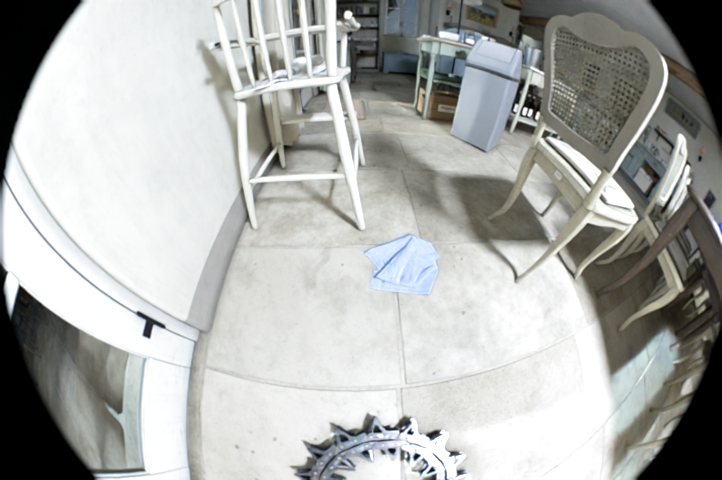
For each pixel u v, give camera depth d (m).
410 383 0.482
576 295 0.607
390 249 0.778
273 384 0.464
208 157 0.570
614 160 0.226
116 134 0.186
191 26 0.264
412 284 0.663
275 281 0.685
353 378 0.493
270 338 0.555
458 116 1.329
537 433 0.291
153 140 0.310
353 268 0.729
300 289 0.671
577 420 0.256
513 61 0.806
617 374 0.290
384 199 0.961
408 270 0.700
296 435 0.366
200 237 0.553
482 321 0.591
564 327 0.525
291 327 0.584
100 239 0.178
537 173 1.235
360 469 0.306
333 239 0.810
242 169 0.625
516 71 0.861
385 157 1.208
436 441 0.356
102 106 0.119
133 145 0.247
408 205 0.938
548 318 0.563
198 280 0.526
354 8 2.750
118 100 0.157
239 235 0.817
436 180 1.070
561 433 0.251
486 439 0.332
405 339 0.569
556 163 0.461
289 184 1.036
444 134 1.496
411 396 0.456
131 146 0.241
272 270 0.713
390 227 0.852
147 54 0.175
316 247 0.788
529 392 0.403
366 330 0.589
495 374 0.470
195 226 0.528
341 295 0.662
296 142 1.359
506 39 2.579
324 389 0.471
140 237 0.302
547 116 0.431
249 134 0.846
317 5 1.310
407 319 0.610
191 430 0.289
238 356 0.502
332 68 0.438
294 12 1.031
